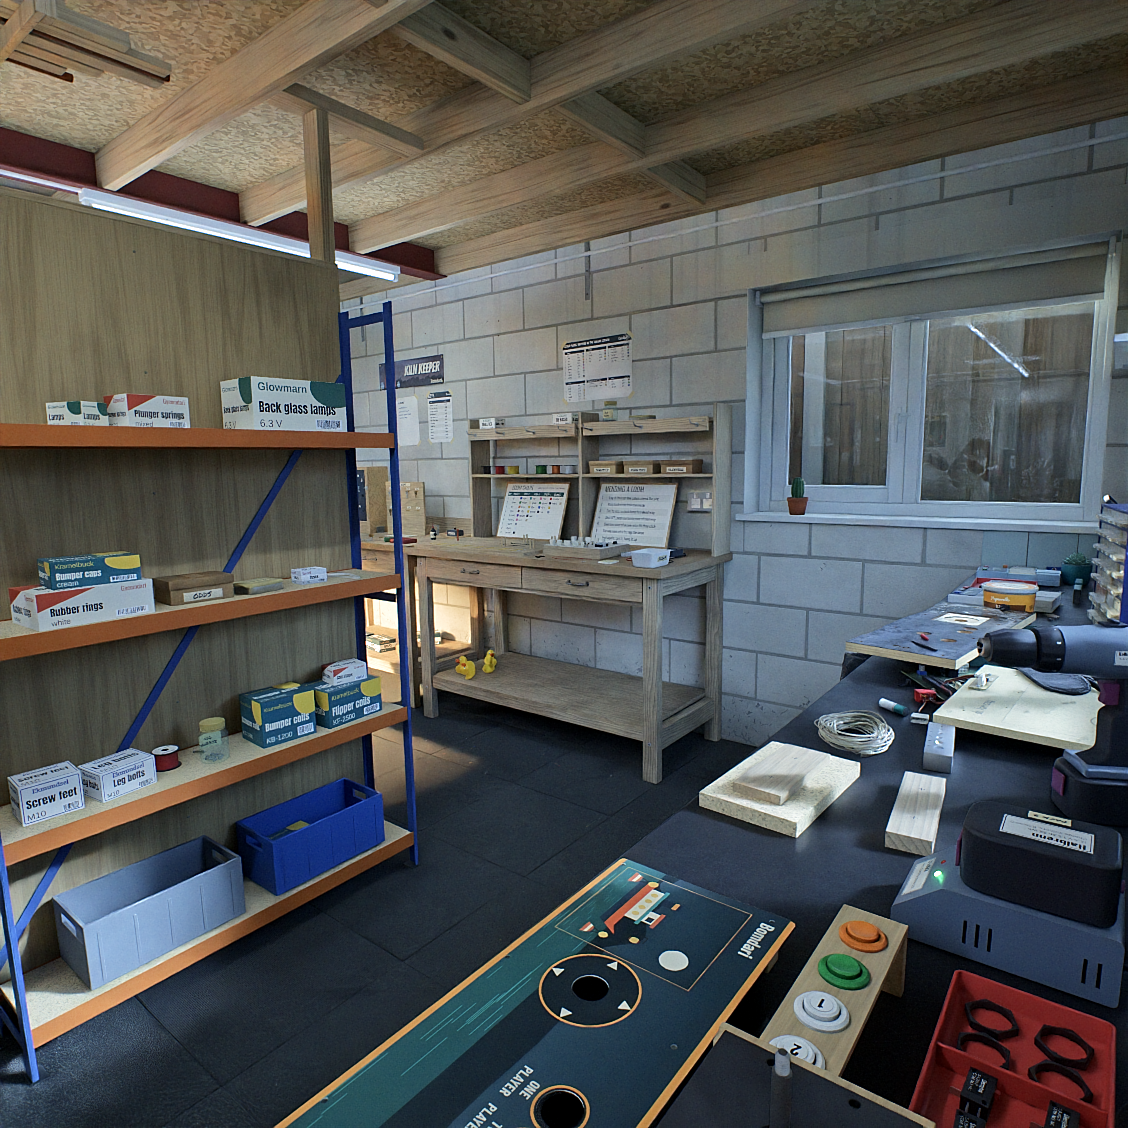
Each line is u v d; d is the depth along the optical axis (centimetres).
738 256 311.1
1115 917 52.8
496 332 399.6
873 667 141.0
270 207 308.8
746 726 336.3
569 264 364.6
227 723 209.2
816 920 63.7
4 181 288.6
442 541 378.7
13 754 167.6
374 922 209.3
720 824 81.1
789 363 322.3
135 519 185.3
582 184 282.4
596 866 237.1
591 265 356.8
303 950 197.2
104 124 253.9
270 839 200.3
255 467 210.2
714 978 53.7
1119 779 78.2
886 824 80.3
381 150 262.8
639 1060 46.3
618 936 58.7
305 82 229.7
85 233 171.2
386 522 457.0
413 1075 45.4
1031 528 255.6
